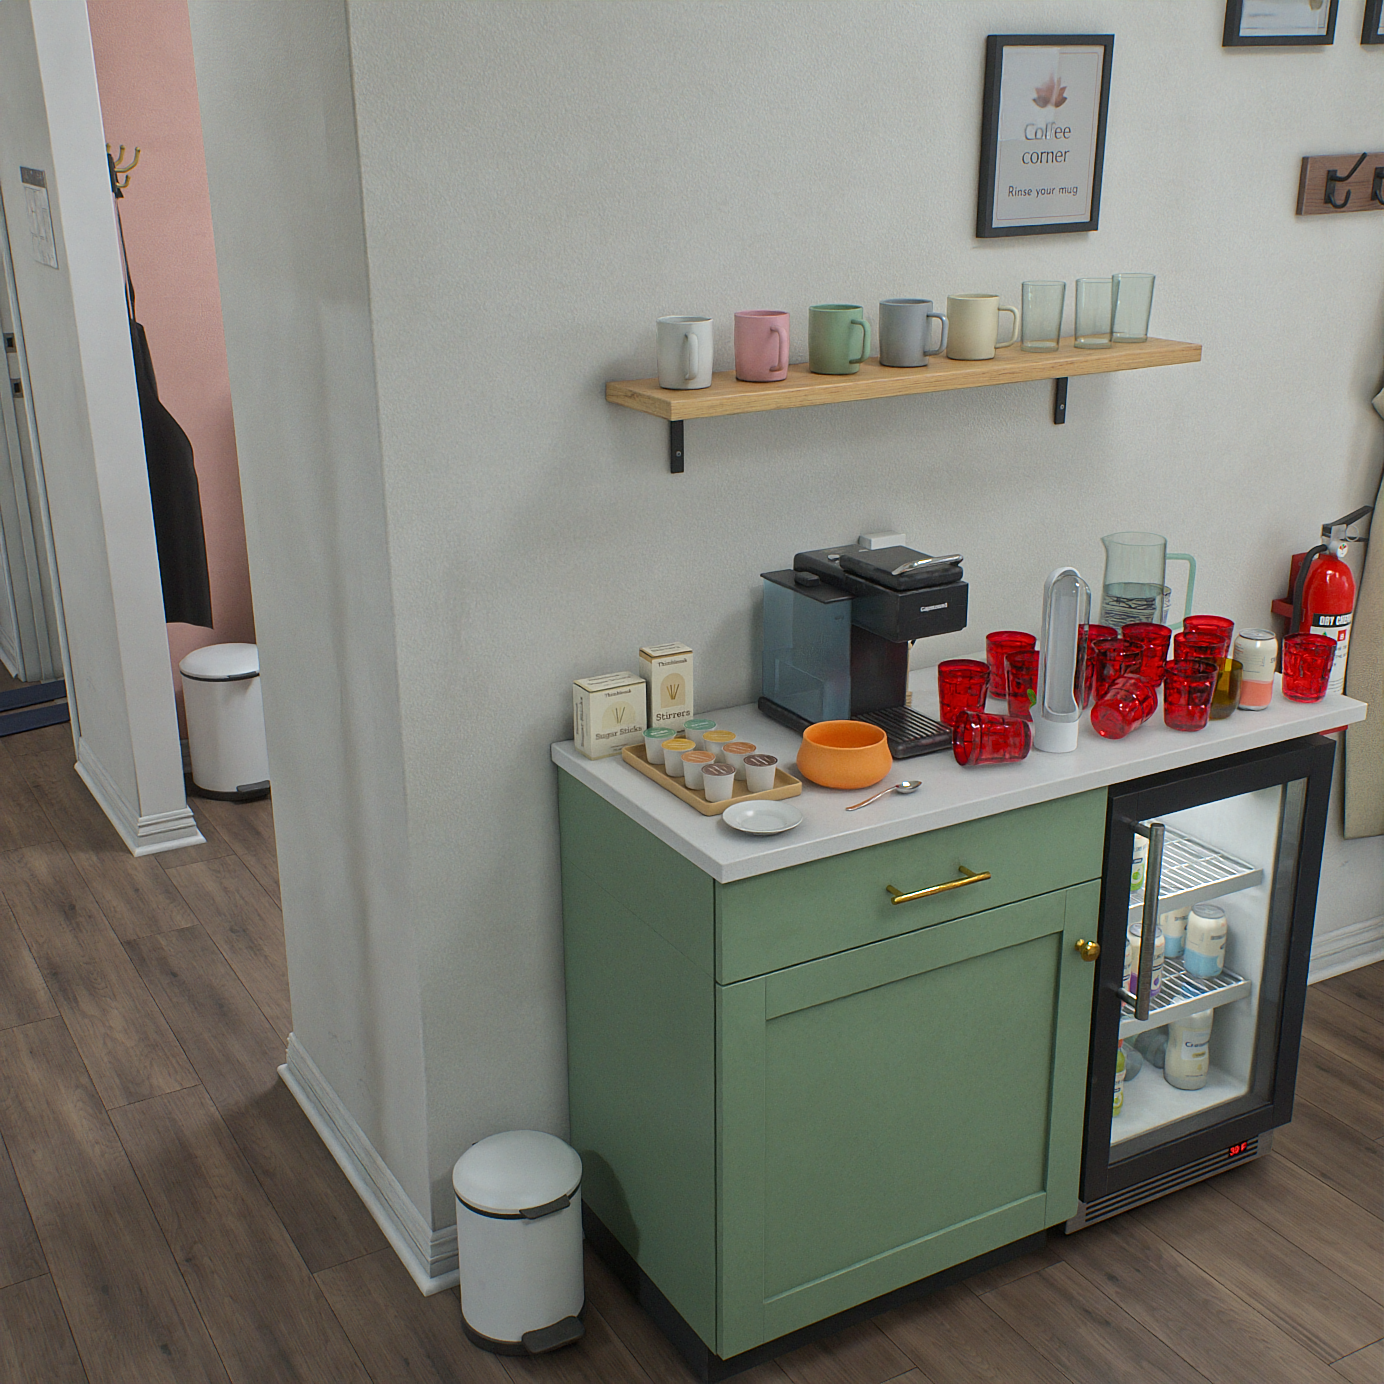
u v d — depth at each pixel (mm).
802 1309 2608
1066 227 2873
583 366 2529
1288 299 3207
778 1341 2688
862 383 2540
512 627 2594
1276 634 3461
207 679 4700
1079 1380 2650
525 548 2567
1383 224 3272
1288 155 3103
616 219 2489
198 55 2814
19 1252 2965
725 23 2488
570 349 2511
